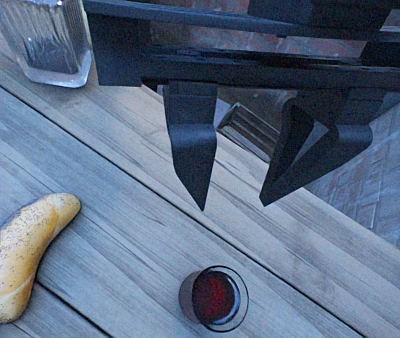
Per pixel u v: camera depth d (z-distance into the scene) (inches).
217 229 13.58
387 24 41.40
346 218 16.18
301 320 12.28
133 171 14.05
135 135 15.30
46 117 14.57
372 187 36.69
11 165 12.51
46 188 12.37
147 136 15.49
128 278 11.29
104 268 11.25
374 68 4.11
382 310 13.64
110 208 12.67
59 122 14.43
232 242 13.44
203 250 12.79
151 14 2.51
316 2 2.37
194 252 12.63
